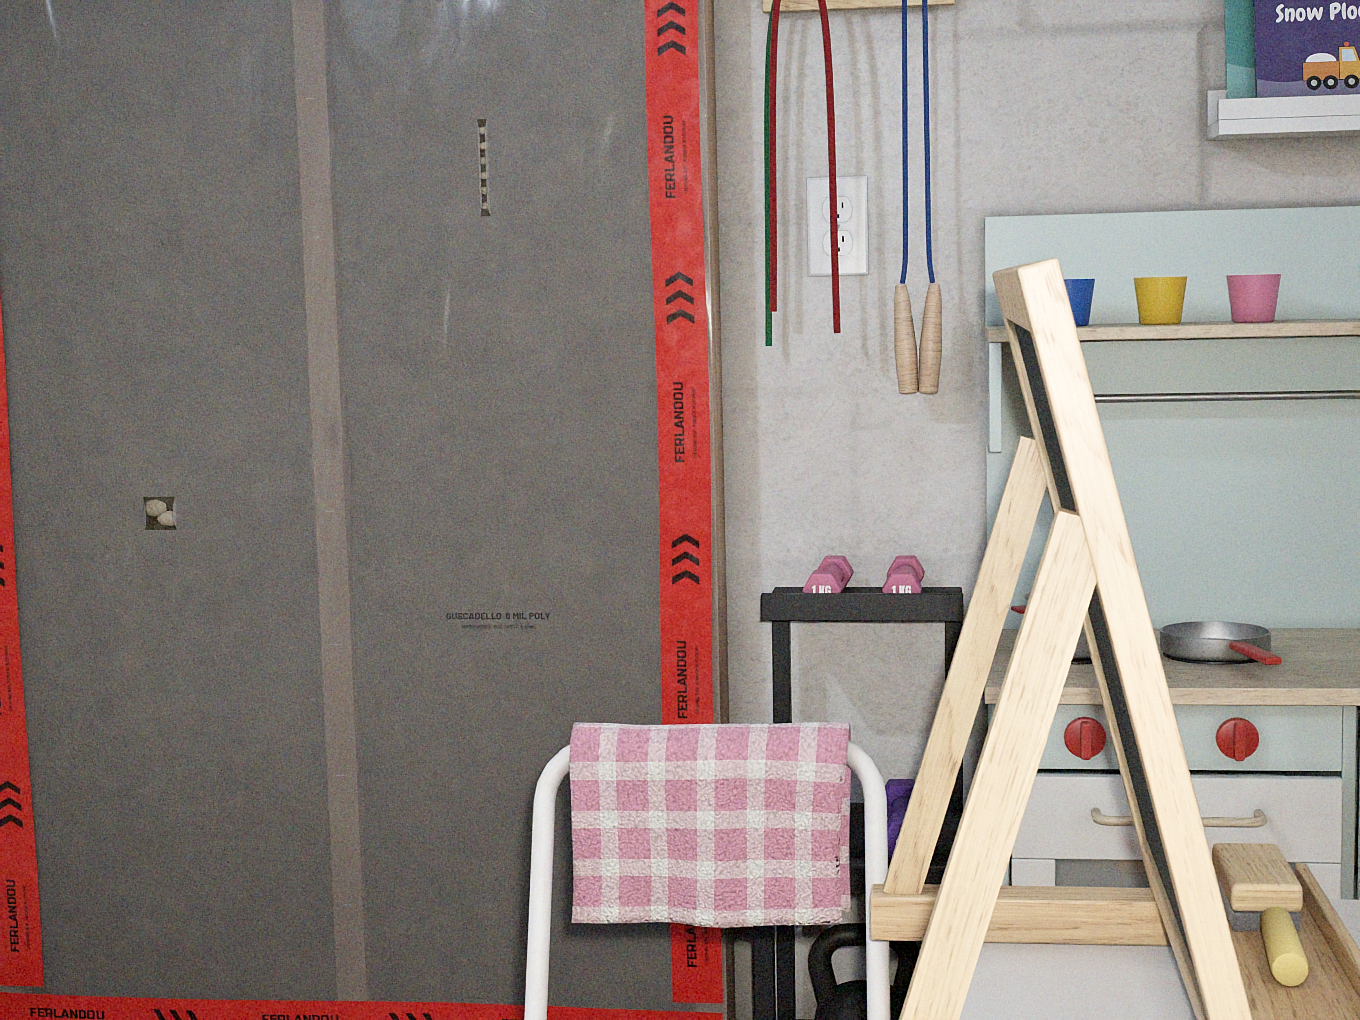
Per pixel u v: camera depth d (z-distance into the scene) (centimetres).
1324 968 112.0
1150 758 85.0
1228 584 227.2
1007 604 126.9
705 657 227.3
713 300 225.3
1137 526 227.9
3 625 238.5
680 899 141.7
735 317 232.3
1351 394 219.2
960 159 226.7
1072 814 198.6
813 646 235.7
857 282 229.9
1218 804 196.5
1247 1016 85.8
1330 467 224.2
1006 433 228.6
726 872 140.5
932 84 226.1
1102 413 226.9
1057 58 224.0
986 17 224.5
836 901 140.3
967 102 225.9
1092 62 223.5
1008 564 126.6
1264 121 212.1
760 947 205.2
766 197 226.3
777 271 231.0
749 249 231.1
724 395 233.6
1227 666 205.8
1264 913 117.0
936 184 227.4
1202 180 223.4
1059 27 223.5
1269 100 211.8
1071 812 198.6
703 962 231.7
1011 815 86.8
